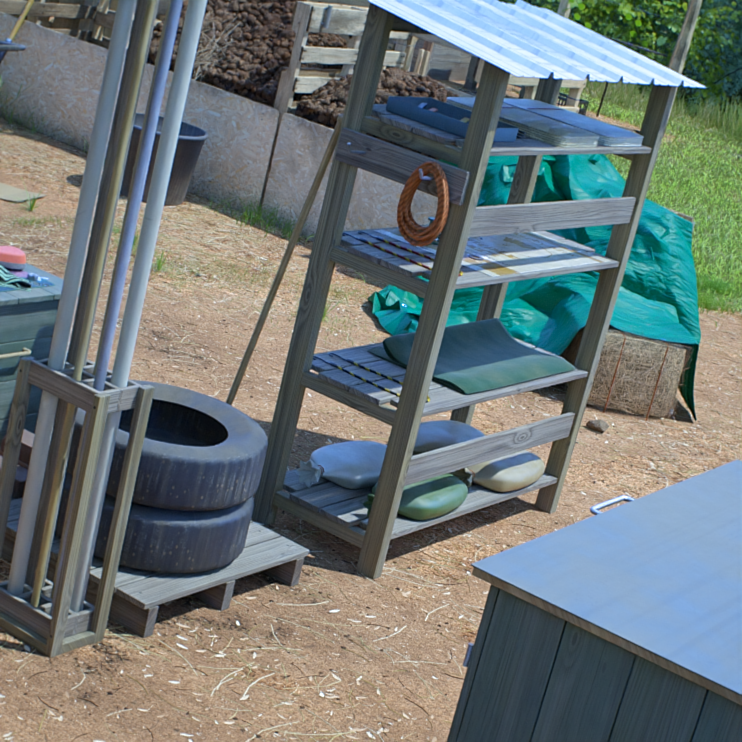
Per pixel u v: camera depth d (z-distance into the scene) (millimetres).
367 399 5523
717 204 14397
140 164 4279
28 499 4634
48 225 8664
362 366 5757
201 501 4923
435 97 9658
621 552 3578
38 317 5595
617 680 3238
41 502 4715
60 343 4499
